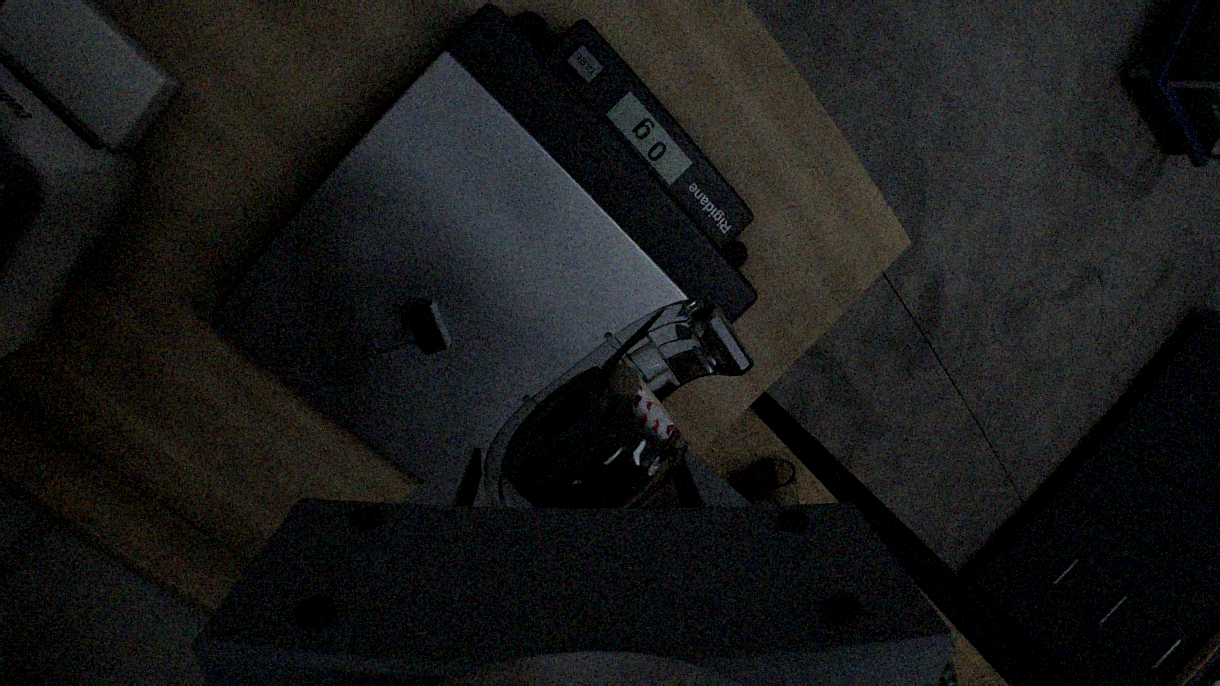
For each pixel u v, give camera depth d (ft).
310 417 1.436
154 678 1.086
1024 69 4.819
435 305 1.239
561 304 1.326
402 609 0.263
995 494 6.730
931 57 4.573
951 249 5.278
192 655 1.211
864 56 4.442
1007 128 4.986
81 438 1.297
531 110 1.194
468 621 0.260
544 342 1.348
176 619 1.249
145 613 1.189
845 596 0.279
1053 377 6.286
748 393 1.718
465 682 0.222
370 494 1.548
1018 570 6.377
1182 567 4.950
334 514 0.333
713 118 1.421
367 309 1.227
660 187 1.317
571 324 1.348
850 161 1.545
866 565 0.313
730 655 0.248
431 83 1.106
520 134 1.182
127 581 1.210
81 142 0.969
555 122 1.214
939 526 6.637
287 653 0.227
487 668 0.225
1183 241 6.197
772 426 2.622
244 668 0.225
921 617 0.269
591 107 1.230
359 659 0.231
